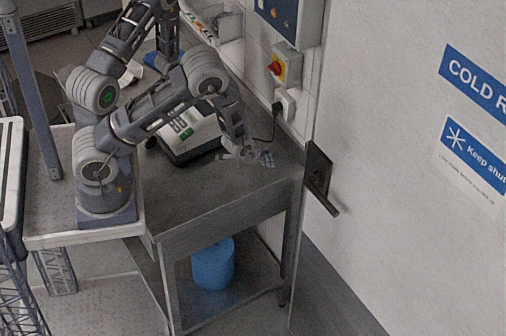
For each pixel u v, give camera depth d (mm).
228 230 2099
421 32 1234
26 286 1684
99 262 2892
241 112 1559
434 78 1252
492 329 1386
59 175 1713
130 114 1450
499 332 1367
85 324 2459
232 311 2725
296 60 1847
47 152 1642
